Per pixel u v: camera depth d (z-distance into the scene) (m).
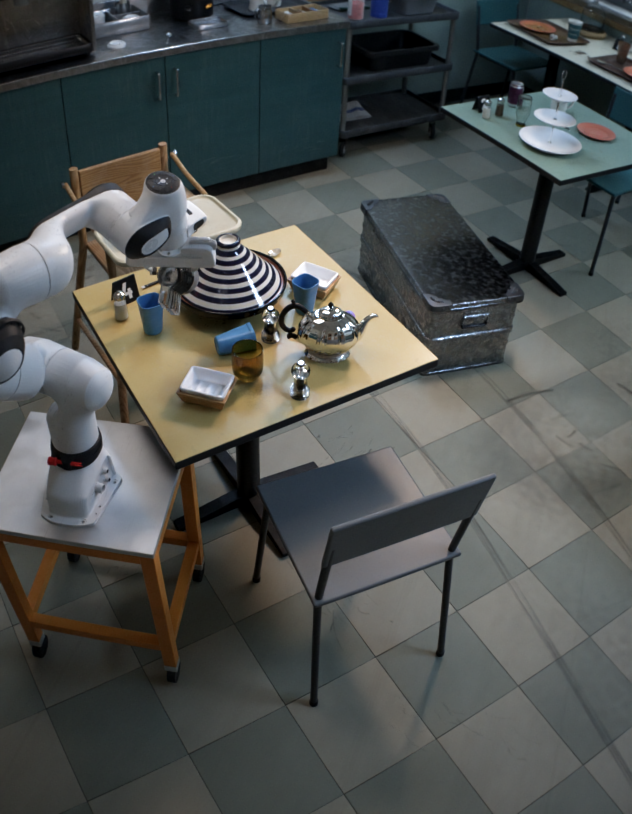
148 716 2.053
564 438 2.902
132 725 2.030
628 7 4.339
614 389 3.119
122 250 1.480
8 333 1.237
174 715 2.061
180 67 3.380
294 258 2.329
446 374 3.124
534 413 2.991
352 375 1.968
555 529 2.590
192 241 1.640
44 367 1.476
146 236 1.462
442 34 4.774
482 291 2.948
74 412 1.581
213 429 1.812
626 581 2.444
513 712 2.110
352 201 4.076
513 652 2.251
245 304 2.026
